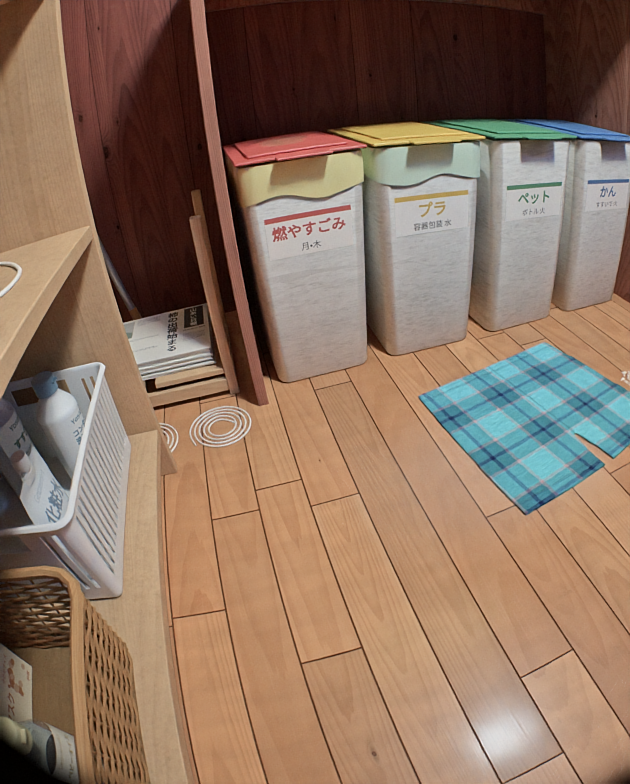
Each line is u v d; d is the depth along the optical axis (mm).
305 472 725
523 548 557
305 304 858
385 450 754
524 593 497
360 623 492
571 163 906
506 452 712
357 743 353
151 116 938
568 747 303
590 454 678
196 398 913
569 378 856
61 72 414
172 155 999
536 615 466
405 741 350
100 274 550
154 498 560
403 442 766
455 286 937
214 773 315
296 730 369
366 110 1082
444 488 671
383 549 587
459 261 910
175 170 1018
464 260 912
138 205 1028
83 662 241
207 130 623
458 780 298
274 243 781
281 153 729
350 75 1027
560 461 677
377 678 424
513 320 1035
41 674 315
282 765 330
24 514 519
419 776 310
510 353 958
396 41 1010
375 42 999
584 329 1011
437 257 891
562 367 890
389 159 765
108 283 563
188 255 1127
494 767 305
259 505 670
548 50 1098
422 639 464
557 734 322
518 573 524
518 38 1077
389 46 1013
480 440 743
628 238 1050
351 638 474
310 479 711
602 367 879
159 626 397
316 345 909
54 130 445
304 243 798
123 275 1095
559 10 983
